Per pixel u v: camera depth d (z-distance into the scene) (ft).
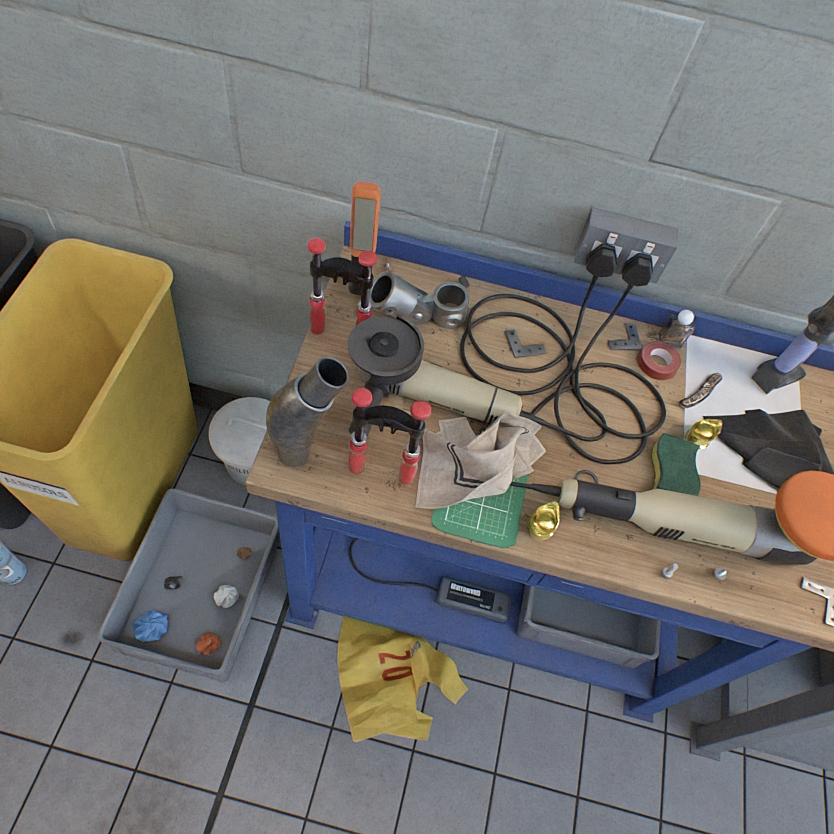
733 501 3.834
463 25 3.267
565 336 4.295
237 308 5.467
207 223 4.760
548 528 3.531
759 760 5.758
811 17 2.904
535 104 3.503
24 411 5.139
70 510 5.092
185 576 6.011
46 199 4.946
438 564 5.760
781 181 3.530
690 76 3.215
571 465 3.842
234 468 6.194
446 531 3.562
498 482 3.579
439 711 5.690
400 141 3.867
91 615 5.784
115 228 5.031
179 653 5.693
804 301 4.111
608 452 3.908
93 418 4.385
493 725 5.679
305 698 5.634
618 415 4.041
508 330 4.254
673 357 4.218
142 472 5.582
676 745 5.748
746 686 5.520
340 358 4.039
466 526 3.587
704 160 3.535
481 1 3.161
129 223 4.949
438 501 3.623
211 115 4.023
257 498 6.451
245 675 5.675
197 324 5.772
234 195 4.490
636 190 3.769
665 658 5.564
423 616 5.532
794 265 3.922
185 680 5.609
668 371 4.160
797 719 4.499
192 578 6.008
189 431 6.453
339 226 4.498
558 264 4.327
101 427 4.625
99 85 4.034
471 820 5.324
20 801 5.087
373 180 4.131
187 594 5.936
